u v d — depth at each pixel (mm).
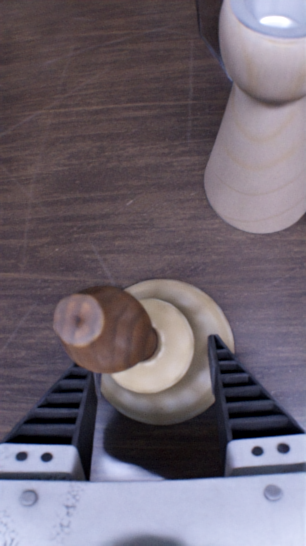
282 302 259
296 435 159
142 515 131
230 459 155
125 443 256
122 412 257
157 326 207
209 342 224
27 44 330
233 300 264
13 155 308
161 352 203
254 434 173
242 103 179
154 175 288
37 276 286
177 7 315
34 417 184
